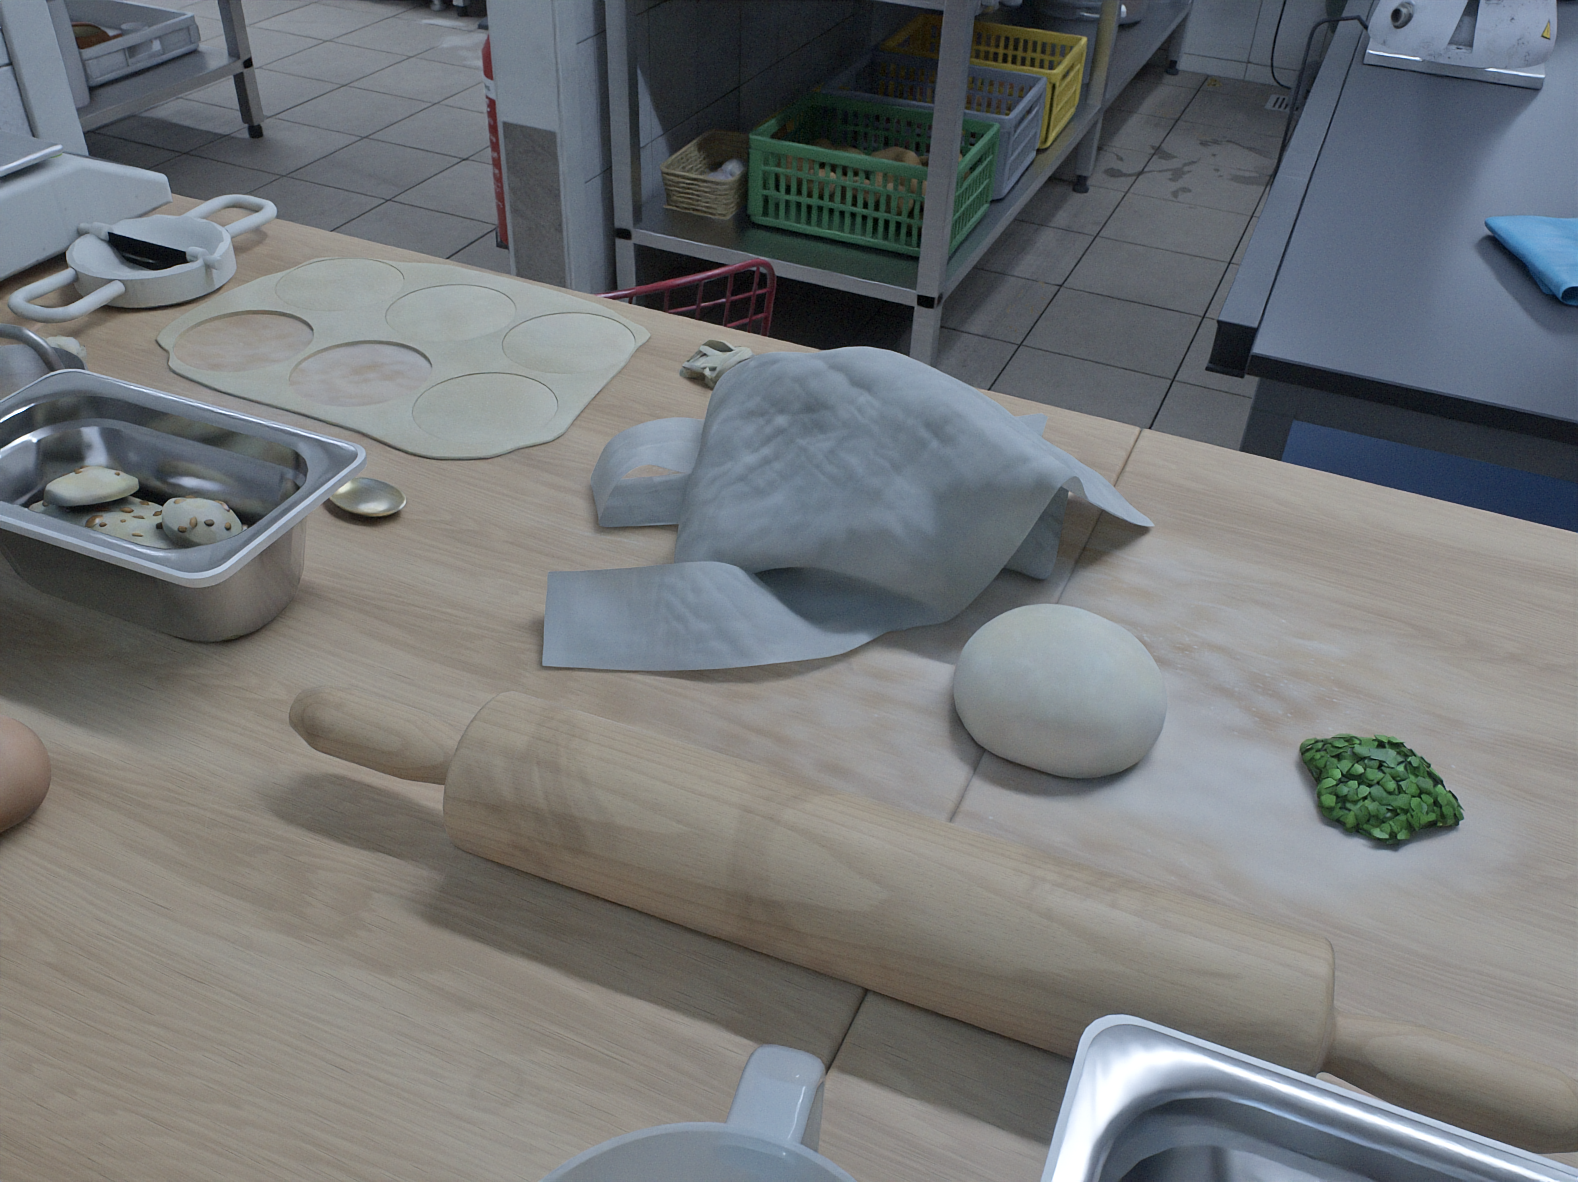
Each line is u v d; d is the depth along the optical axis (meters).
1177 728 0.577
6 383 0.727
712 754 0.477
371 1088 0.432
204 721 0.560
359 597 0.628
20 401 0.628
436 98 3.809
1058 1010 0.419
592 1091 0.434
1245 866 0.518
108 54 3.195
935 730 0.571
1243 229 3.273
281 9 4.435
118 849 0.505
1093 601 0.645
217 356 0.801
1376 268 1.124
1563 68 1.591
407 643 0.603
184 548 0.546
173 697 0.571
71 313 0.798
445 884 0.498
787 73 3.257
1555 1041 0.461
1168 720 0.581
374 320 0.837
